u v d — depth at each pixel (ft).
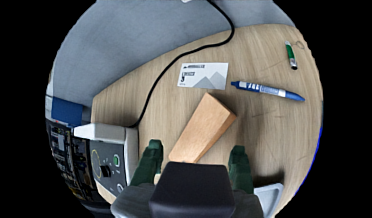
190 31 0.838
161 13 0.652
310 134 0.403
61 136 6.402
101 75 1.321
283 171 0.472
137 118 1.122
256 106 0.636
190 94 0.871
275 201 0.370
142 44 0.943
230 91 0.730
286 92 0.518
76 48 0.724
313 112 0.406
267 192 0.480
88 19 0.472
